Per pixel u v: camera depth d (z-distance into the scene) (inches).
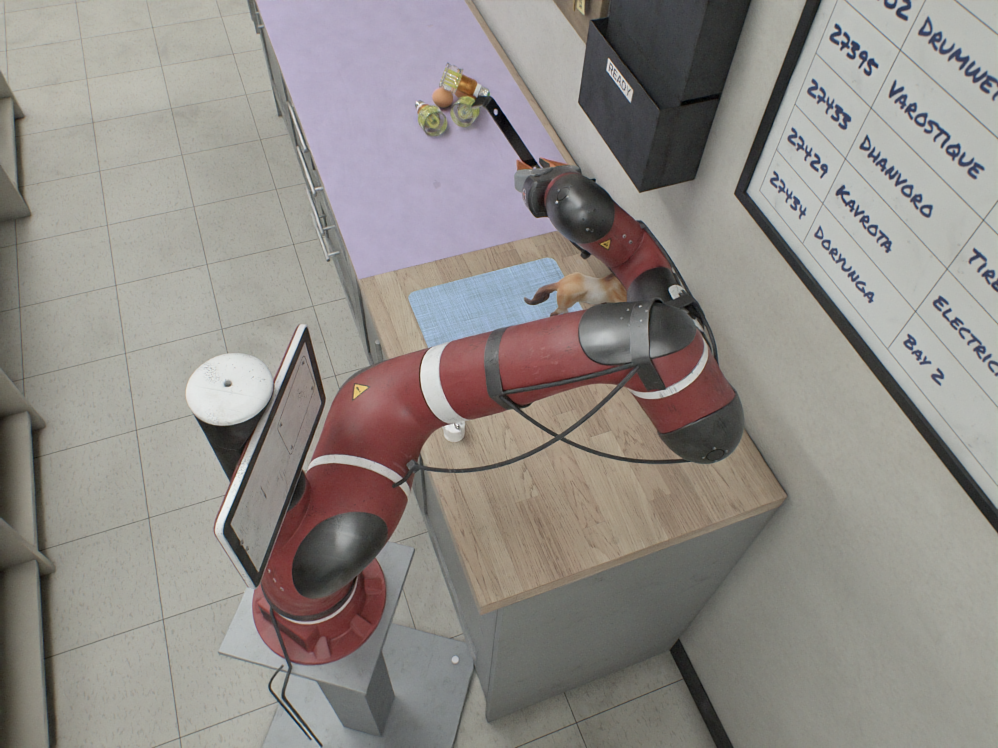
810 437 47.96
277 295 106.01
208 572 83.85
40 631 76.05
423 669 78.67
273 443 32.74
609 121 52.55
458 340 39.55
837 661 51.97
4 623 76.06
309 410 36.90
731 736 72.42
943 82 32.27
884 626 46.15
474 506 50.51
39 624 76.28
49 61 132.88
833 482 47.01
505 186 67.75
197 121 125.74
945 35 31.59
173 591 82.53
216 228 112.56
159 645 79.34
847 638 50.13
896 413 40.32
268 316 103.90
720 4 41.55
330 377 98.81
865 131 36.97
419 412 39.94
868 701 49.83
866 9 34.97
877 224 37.86
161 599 81.99
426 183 67.52
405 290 60.61
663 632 72.81
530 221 65.45
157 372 98.08
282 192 117.36
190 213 114.03
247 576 32.31
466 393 38.11
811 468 48.76
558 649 62.79
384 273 61.50
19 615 76.56
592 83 53.39
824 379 45.13
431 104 73.71
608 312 35.08
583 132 66.90
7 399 87.13
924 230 35.28
